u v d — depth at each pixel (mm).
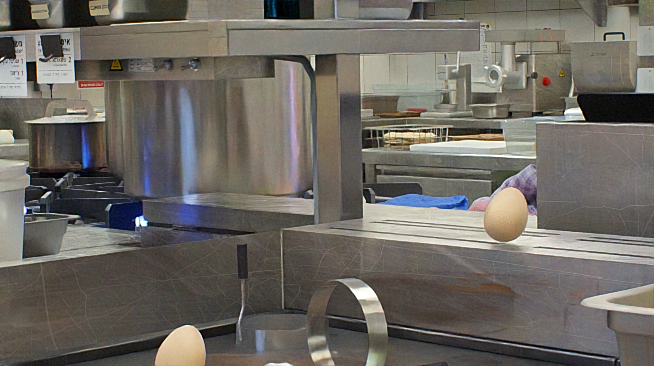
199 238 2305
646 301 1193
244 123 2562
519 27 7316
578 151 1735
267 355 1458
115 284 1495
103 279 1484
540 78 6796
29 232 2139
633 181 1684
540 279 1404
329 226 1673
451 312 1487
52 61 1834
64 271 1451
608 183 1709
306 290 1635
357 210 1776
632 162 1683
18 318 1415
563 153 1751
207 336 1555
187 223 2328
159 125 2577
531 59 6769
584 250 1421
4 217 1900
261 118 2575
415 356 1437
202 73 1705
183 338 1305
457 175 4390
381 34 1775
